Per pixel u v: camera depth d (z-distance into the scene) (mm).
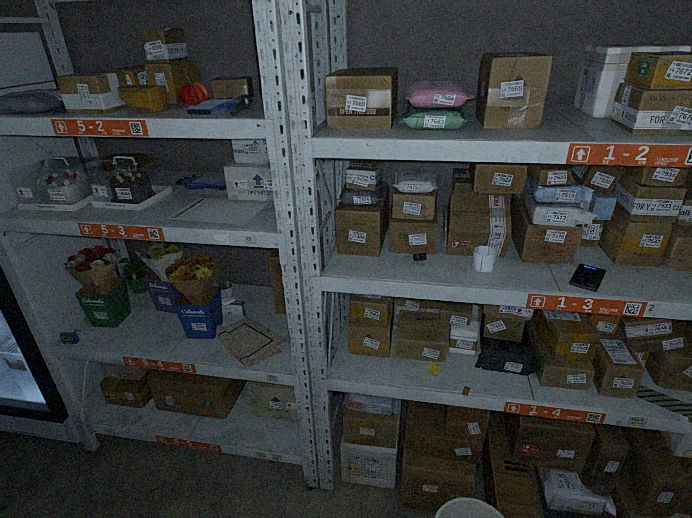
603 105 1313
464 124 1309
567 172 1322
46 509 1896
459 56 1589
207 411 2049
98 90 1321
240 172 1587
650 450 1639
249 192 1619
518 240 1508
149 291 1997
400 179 1503
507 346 1610
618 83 1277
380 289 1391
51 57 1886
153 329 1925
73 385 1985
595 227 1503
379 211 1450
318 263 1390
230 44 1720
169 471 2043
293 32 1086
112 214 1546
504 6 1492
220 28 1699
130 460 2102
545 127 1241
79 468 2071
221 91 1536
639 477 1650
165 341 1848
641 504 1627
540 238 1414
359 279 1390
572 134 1156
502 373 1624
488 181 1437
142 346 1823
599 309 1275
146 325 1953
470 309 1687
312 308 1481
